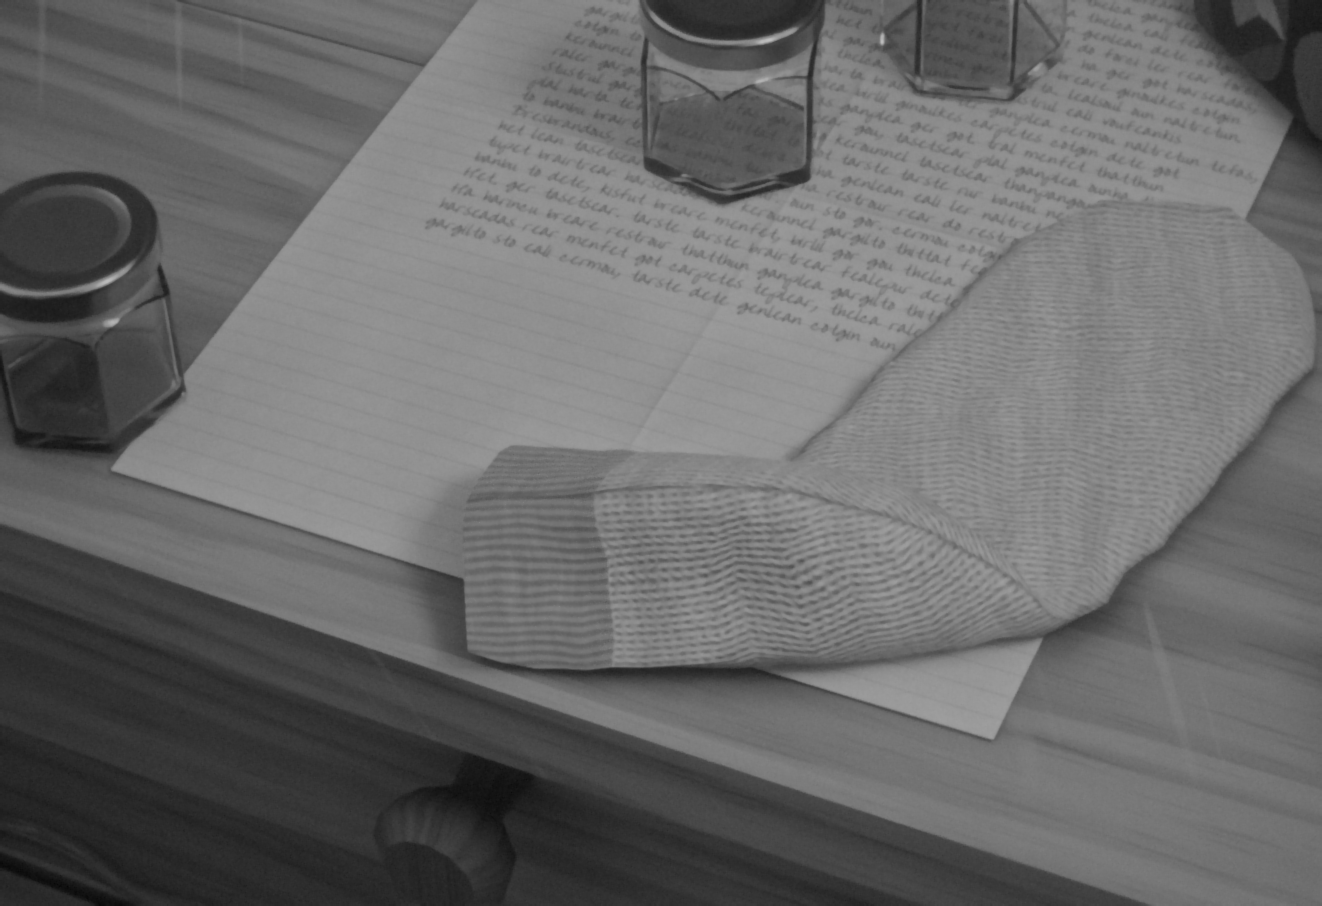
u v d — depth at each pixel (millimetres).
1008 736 731
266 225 853
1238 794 719
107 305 766
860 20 908
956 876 722
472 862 814
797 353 816
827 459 775
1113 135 873
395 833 819
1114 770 724
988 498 765
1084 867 707
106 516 781
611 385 808
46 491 787
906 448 774
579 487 746
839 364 813
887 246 843
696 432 797
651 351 817
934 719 733
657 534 734
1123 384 794
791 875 827
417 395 807
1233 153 867
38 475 791
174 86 893
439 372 812
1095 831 712
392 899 1519
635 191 858
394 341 820
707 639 734
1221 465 784
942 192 857
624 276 836
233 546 774
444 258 841
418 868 821
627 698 740
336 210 855
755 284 833
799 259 840
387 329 823
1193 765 725
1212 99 883
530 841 862
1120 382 794
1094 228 834
